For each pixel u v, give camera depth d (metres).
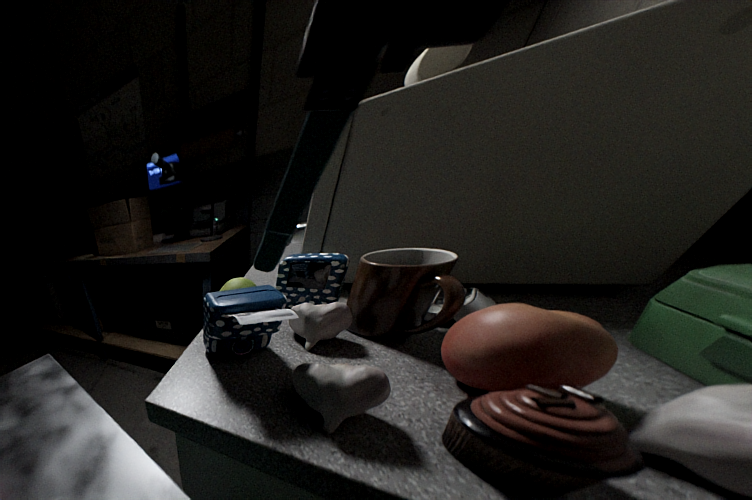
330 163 0.361
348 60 0.090
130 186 1.841
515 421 0.144
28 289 2.669
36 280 2.013
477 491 0.156
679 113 0.220
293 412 0.234
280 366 0.293
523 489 0.150
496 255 0.319
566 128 0.252
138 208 1.318
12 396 0.316
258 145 1.301
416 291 0.258
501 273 0.324
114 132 1.695
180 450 0.301
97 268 1.563
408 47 0.082
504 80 0.257
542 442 0.136
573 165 0.260
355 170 0.350
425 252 0.281
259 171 1.356
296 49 1.062
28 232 2.891
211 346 0.325
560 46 0.233
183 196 1.659
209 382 0.293
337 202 0.378
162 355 1.621
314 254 0.360
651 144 0.233
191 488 0.341
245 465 0.240
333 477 0.185
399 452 0.185
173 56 1.308
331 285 0.351
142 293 1.882
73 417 0.260
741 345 0.166
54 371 0.350
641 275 0.270
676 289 0.201
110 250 1.472
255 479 0.243
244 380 0.285
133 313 1.763
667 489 0.140
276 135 1.241
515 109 0.262
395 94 0.299
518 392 0.151
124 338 1.937
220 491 0.297
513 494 0.152
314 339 0.303
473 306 0.273
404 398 0.224
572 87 0.240
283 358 0.305
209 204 1.370
